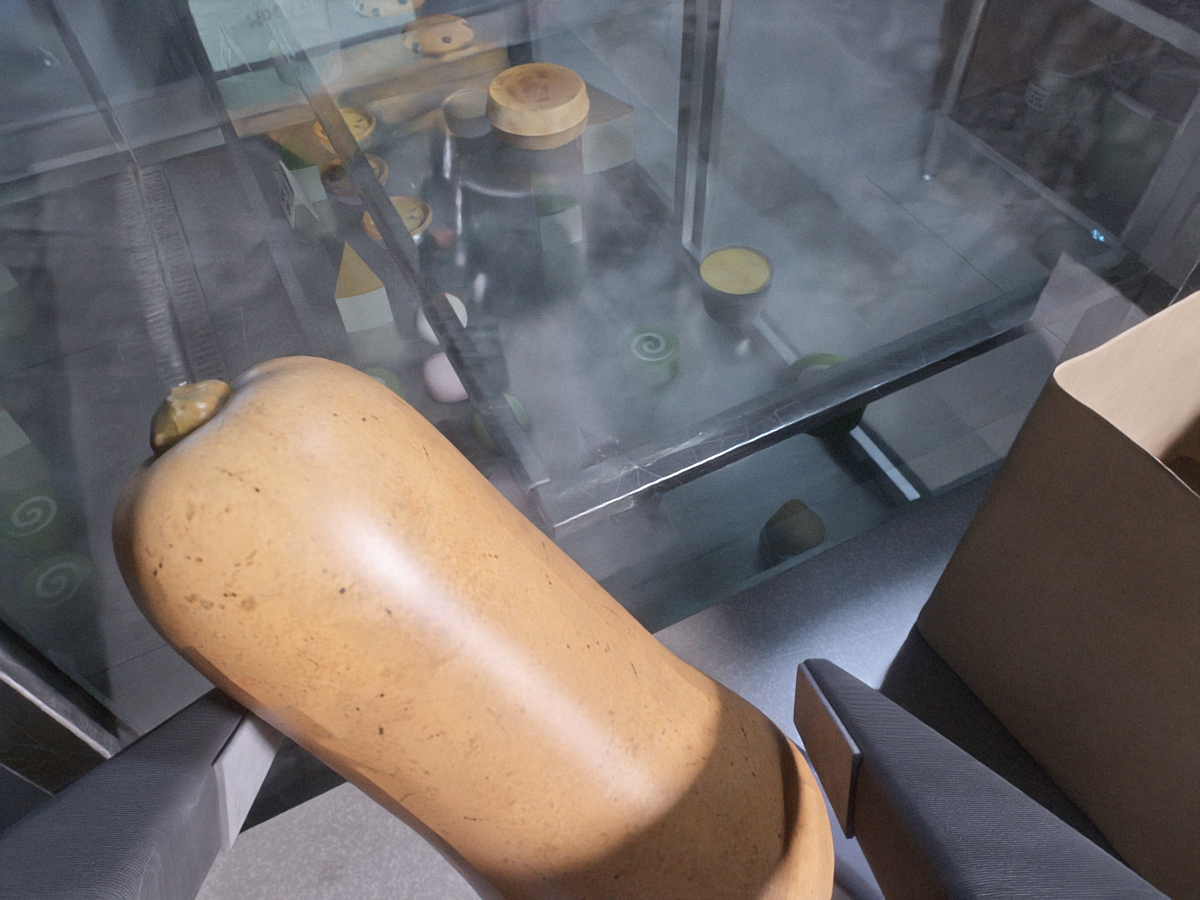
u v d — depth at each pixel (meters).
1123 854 0.397
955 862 0.099
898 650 0.468
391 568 0.110
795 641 0.473
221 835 0.119
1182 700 0.330
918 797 0.110
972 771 0.116
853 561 0.503
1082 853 0.100
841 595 0.490
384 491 0.111
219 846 0.119
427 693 0.113
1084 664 0.369
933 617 0.453
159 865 0.100
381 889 0.402
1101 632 0.353
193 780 0.112
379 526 0.110
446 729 0.115
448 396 0.746
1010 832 0.104
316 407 0.112
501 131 0.613
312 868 0.409
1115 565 0.331
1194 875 0.364
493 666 0.116
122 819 0.103
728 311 0.790
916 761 0.118
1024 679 0.409
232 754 0.120
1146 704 0.347
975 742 0.437
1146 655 0.337
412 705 0.113
